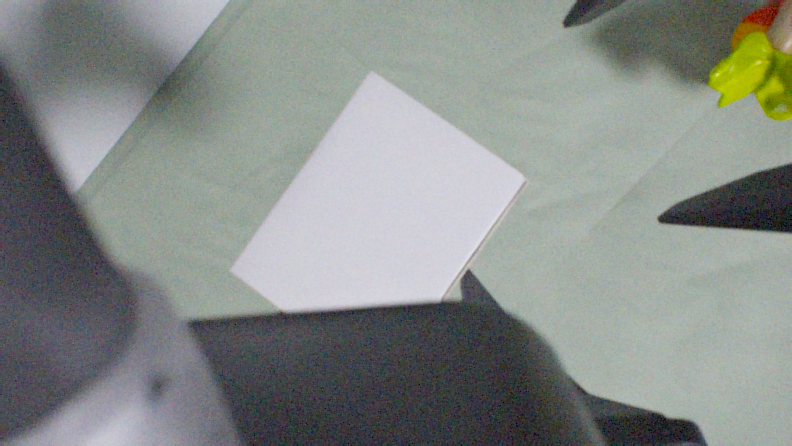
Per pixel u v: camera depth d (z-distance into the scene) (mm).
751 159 405
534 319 431
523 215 427
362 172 131
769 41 337
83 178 463
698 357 418
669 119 410
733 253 410
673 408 423
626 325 423
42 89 350
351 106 133
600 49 412
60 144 405
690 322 417
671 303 418
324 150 133
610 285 422
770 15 355
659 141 411
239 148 450
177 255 463
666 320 419
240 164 451
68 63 352
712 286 414
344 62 436
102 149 454
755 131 403
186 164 457
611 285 422
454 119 428
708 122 407
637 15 408
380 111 132
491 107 424
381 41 431
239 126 449
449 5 423
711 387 418
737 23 400
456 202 130
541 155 422
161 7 383
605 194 419
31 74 334
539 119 421
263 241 133
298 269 132
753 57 335
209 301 462
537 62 418
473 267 434
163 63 434
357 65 435
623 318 423
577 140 418
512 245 429
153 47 409
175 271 464
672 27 405
